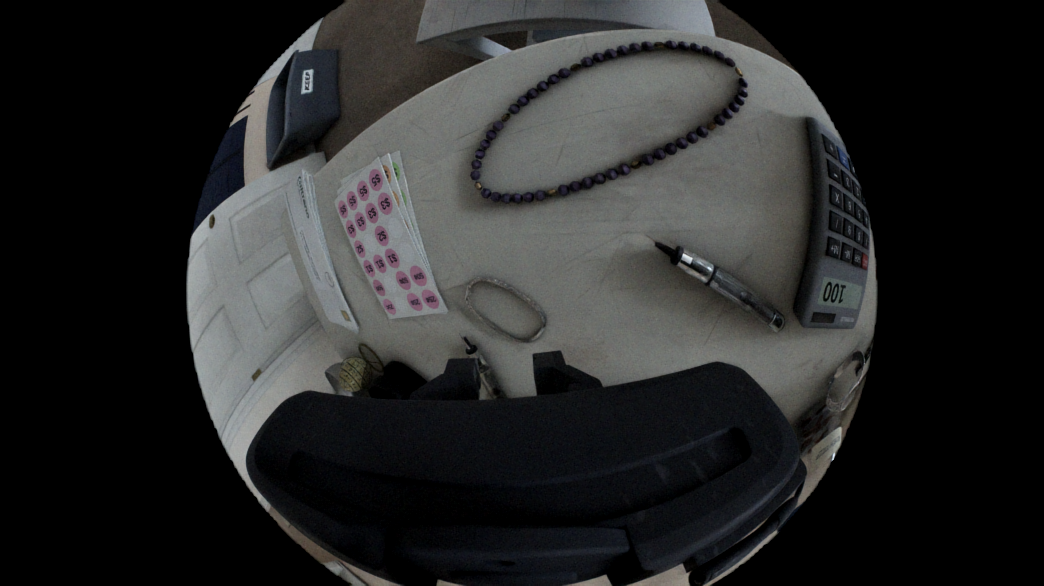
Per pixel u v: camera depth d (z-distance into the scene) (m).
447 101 0.145
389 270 0.243
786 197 0.098
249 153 0.656
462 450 0.067
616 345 0.198
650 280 0.163
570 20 0.180
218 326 0.528
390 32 0.661
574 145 0.138
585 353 0.212
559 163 0.147
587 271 0.176
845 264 0.074
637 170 0.133
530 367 0.243
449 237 0.202
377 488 0.051
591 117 0.126
